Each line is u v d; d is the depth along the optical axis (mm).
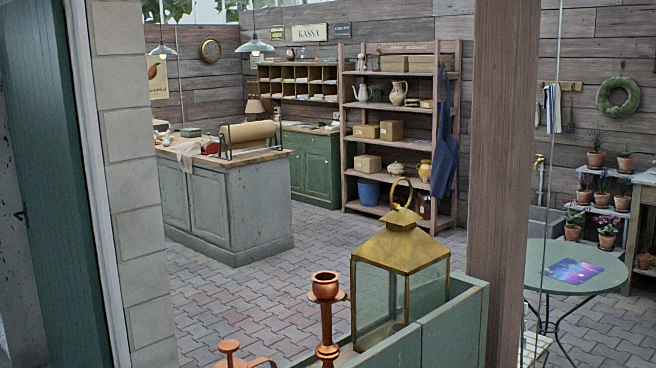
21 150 2600
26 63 2263
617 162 4211
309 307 3848
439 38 5182
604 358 3081
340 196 6184
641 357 3069
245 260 4634
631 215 3703
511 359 856
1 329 3401
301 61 6663
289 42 6754
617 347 3187
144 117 2084
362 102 5770
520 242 808
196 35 7001
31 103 2313
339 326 3569
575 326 3455
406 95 5603
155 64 6661
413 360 648
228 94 7491
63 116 2009
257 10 7093
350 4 5915
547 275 2538
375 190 5835
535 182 4751
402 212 697
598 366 3009
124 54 1990
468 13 4910
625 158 4102
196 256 4869
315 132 6045
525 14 712
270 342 3393
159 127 6128
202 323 3653
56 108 2056
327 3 6161
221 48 7297
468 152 5194
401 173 5561
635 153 4102
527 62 736
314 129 6182
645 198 3617
